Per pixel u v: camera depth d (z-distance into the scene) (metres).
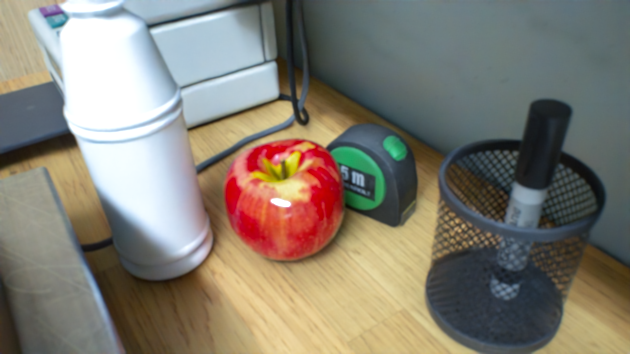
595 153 0.351
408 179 0.374
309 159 0.342
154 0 0.433
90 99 0.273
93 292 0.268
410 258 0.361
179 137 0.310
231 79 0.511
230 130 0.517
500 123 0.412
